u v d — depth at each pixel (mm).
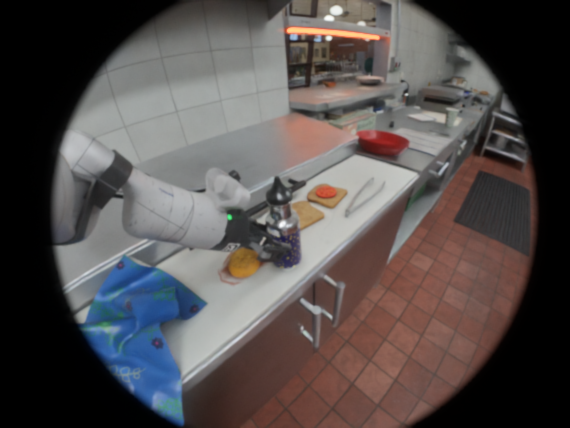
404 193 746
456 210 2006
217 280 467
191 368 324
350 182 769
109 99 619
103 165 161
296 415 887
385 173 808
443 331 1134
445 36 2384
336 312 620
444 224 1860
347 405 905
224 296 434
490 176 2496
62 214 102
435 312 1234
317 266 497
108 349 323
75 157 141
